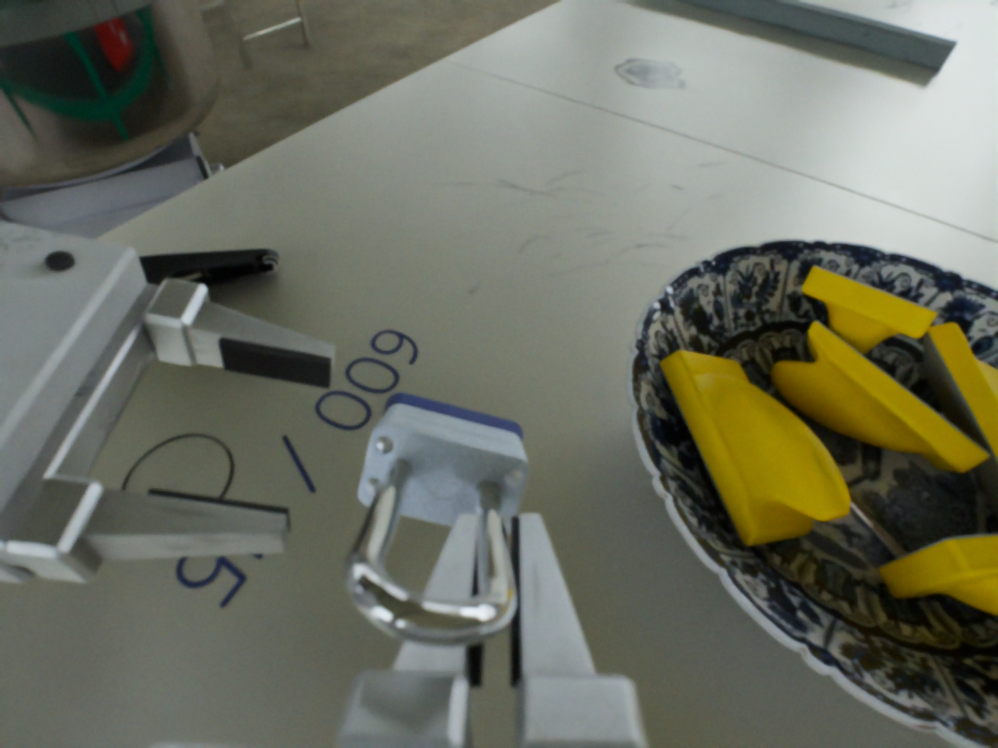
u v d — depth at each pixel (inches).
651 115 27.85
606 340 17.37
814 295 12.61
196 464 14.13
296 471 14.08
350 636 11.54
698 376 12.92
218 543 4.56
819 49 35.09
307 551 12.72
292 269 19.28
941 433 11.99
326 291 18.57
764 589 10.38
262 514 4.59
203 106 54.77
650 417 12.39
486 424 5.94
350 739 2.61
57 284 4.87
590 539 13.08
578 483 14.05
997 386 12.52
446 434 5.15
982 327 15.11
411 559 12.66
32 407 4.23
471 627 2.91
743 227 21.60
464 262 19.73
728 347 15.75
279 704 10.67
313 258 19.70
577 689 2.83
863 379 12.99
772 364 16.02
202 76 53.95
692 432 12.54
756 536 11.05
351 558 3.22
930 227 22.03
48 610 11.65
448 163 24.21
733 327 15.92
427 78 30.18
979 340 15.11
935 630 11.01
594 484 14.04
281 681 10.94
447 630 2.85
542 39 34.57
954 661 10.20
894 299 11.51
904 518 13.05
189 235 20.45
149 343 5.70
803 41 35.97
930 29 38.98
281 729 10.39
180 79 50.87
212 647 11.30
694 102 29.03
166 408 15.26
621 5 39.66
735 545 11.39
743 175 24.21
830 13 35.40
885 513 13.13
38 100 42.66
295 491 13.71
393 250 20.09
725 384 12.77
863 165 25.19
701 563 12.74
